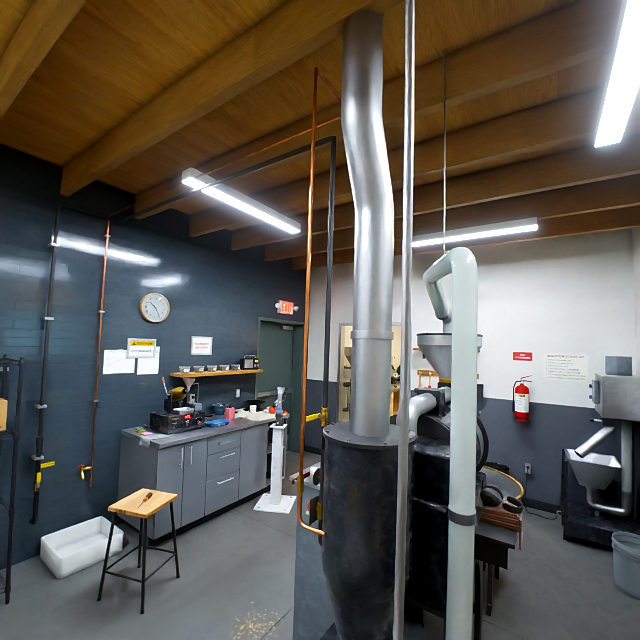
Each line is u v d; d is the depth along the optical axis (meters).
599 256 3.499
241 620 2.057
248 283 4.485
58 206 2.641
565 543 2.997
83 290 2.863
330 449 1.154
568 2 1.292
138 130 1.994
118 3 1.361
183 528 3.003
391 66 1.652
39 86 1.834
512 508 1.540
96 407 2.942
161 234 3.461
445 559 1.291
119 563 2.536
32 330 2.566
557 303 3.686
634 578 2.309
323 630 1.709
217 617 2.072
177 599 2.205
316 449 5.367
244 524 3.186
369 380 1.172
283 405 5.379
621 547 2.382
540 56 1.342
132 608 2.106
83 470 2.849
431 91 1.599
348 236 3.961
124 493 3.008
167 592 2.263
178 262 3.624
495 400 3.971
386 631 1.094
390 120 1.715
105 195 3.009
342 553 1.078
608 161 2.144
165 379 3.492
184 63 1.669
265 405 5.033
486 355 4.061
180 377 3.638
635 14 1.027
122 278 3.135
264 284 4.740
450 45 1.519
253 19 1.426
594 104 1.716
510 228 2.972
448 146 2.143
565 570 2.615
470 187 2.631
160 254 3.452
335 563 1.094
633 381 2.819
